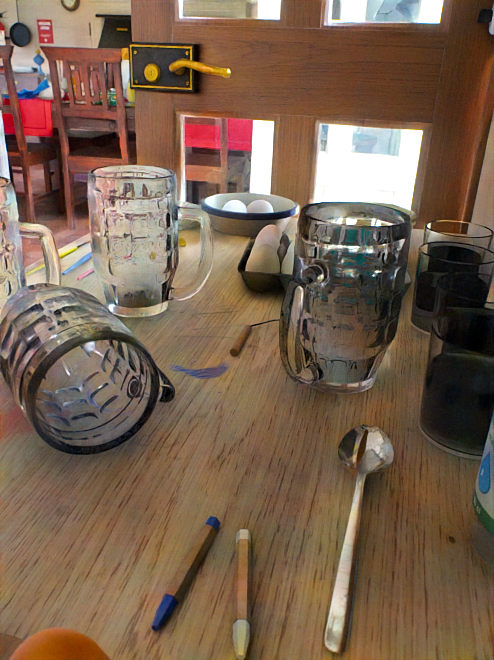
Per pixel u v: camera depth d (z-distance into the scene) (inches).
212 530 13.78
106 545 13.58
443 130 44.62
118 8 205.57
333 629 11.67
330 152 99.34
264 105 47.28
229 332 24.56
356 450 17.06
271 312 26.71
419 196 47.04
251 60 46.18
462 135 44.42
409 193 99.14
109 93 138.53
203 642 11.40
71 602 12.12
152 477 15.85
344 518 14.68
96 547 13.51
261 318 26.04
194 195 173.54
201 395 19.84
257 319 25.92
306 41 44.63
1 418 18.14
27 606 12.00
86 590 12.41
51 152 150.80
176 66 44.75
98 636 11.43
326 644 11.34
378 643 11.52
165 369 21.41
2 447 16.81
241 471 16.22
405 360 22.80
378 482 16.01
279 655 11.21
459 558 13.62
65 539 13.70
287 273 28.02
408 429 18.43
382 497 15.46
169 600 11.92
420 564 13.41
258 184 103.91
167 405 19.18
